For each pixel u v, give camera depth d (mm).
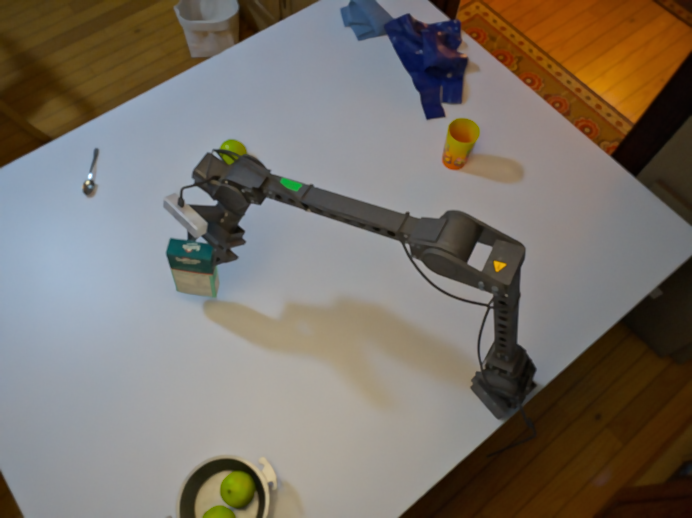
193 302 1317
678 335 1958
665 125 1700
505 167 1502
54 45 2657
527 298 1343
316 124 1547
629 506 1617
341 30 1700
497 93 1610
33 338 1270
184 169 1473
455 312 1323
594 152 1530
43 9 2754
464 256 810
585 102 2583
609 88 2630
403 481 1162
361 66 1641
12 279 1330
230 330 1290
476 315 1321
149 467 1161
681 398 2018
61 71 2590
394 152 1513
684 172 1672
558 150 1530
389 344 1286
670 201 1726
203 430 1195
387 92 1601
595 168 1508
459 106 1586
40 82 2559
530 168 1502
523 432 1953
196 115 1550
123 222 1402
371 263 1371
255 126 1539
